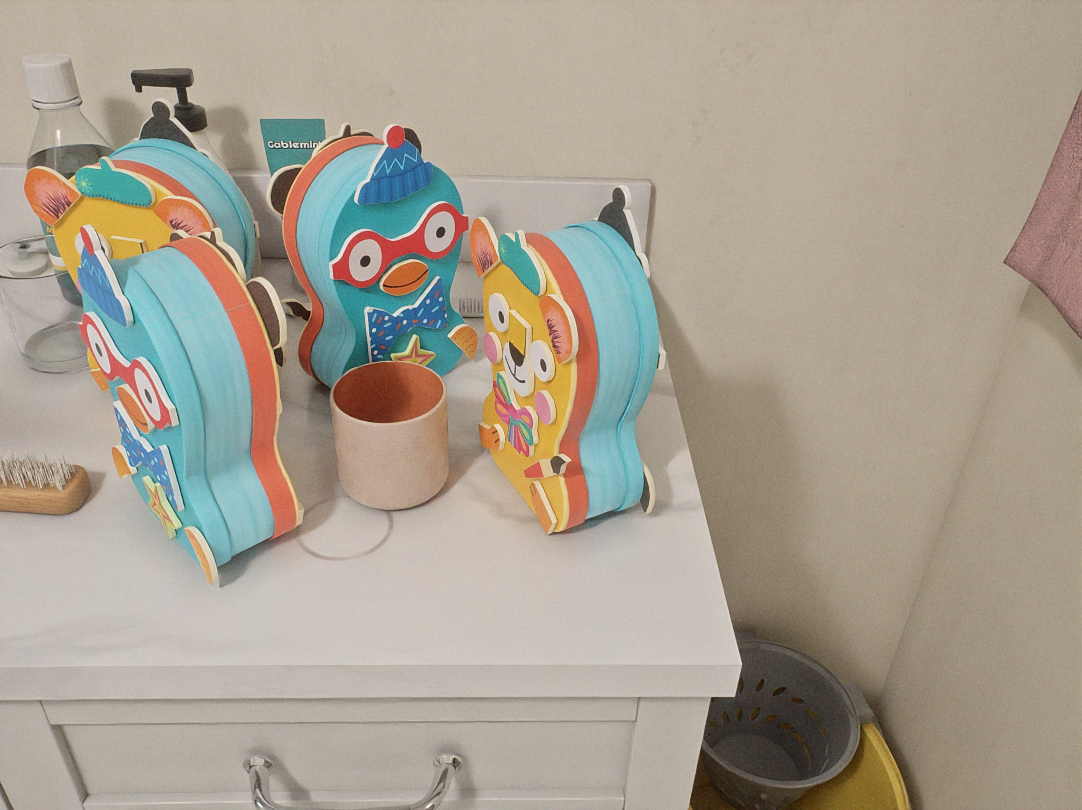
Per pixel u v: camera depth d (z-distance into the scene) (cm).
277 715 63.3
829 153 96.7
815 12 88.9
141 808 68.7
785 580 131.4
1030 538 105.2
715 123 94.5
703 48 90.4
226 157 95.0
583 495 64.5
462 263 100.5
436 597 62.3
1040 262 86.3
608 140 95.2
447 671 58.3
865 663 141.8
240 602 61.4
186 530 60.9
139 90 83.1
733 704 133.9
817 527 125.9
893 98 93.7
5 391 79.1
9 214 96.1
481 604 61.9
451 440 75.8
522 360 62.9
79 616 60.0
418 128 93.9
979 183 99.0
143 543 65.4
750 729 135.5
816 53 91.0
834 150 96.5
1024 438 106.6
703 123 94.5
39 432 74.8
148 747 66.0
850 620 136.4
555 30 89.1
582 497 64.5
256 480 62.2
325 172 70.6
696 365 110.8
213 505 60.3
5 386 79.6
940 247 103.1
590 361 58.3
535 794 69.9
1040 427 103.5
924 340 109.8
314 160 71.5
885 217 100.9
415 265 74.6
